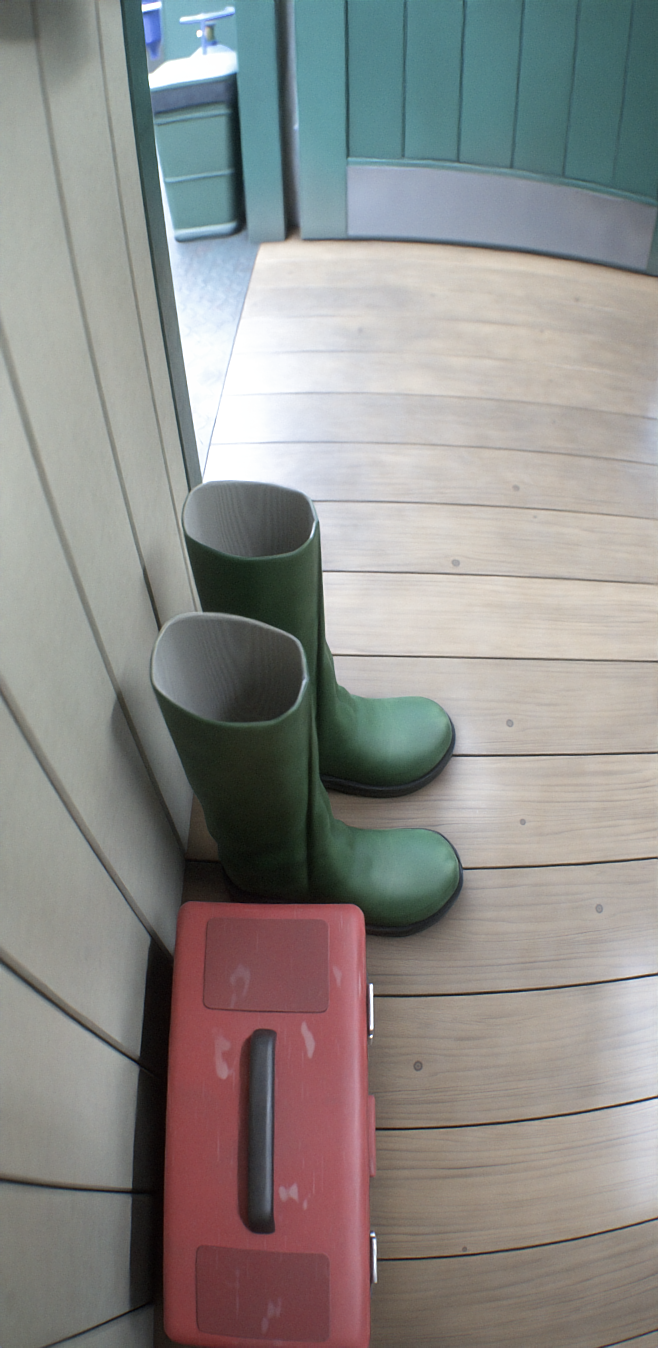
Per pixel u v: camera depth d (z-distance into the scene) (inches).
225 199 64.95
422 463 47.09
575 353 55.40
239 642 22.54
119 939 22.35
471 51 50.45
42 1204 13.75
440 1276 22.22
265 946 23.39
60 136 14.40
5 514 14.41
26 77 11.78
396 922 29.88
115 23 16.16
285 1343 15.90
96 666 20.87
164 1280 17.11
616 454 48.09
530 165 58.78
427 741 33.61
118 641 22.99
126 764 23.86
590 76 50.30
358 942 23.60
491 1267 22.26
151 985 25.85
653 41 45.65
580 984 28.97
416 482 46.06
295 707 20.26
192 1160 19.37
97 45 15.28
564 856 32.31
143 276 23.18
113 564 22.27
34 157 13.24
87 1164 17.29
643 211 59.94
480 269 63.49
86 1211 16.51
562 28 47.03
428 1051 27.74
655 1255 21.41
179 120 57.08
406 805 34.04
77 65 14.33
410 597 40.86
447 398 51.17
